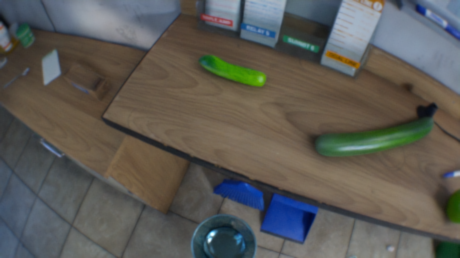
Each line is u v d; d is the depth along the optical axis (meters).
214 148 0.413
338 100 0.468
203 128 0.430
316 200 0.372
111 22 0.735
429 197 0.365
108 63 0.770
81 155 0.606
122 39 0.801
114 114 0.440
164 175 1.066
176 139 0.419
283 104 0.458
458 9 0.260
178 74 0.487
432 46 0.377
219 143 0.417
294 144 0.419
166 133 0.424
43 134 0.631
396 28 0.399
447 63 0.381
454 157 0.406
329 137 0.384
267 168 0.398
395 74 0.478
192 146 0.414
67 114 0.669
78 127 0.648
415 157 0.408
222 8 0.510
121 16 0.693
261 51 0.524
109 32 0.789
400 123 0.447
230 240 1.221
